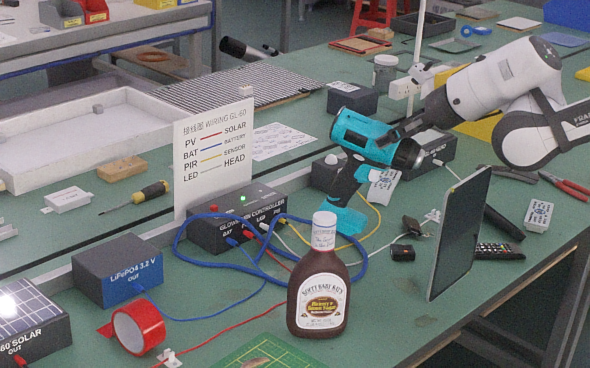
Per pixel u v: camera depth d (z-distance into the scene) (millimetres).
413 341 1381
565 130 1102
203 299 1503
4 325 1312
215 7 3989
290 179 1865
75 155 1961
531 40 1153
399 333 1402
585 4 3219
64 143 2159
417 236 1706
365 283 1546
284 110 2375
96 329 1422
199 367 1327
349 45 2962
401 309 1467
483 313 2454
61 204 1804
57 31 3428
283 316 1453
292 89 2481
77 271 1501
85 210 1821
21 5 3891
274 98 2408
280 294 1515
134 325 1392
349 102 2272
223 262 1618
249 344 1375
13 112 3953
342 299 1349
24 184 1893
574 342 2179
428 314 1452
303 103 2428
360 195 1840
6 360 1294
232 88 2490
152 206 1835
